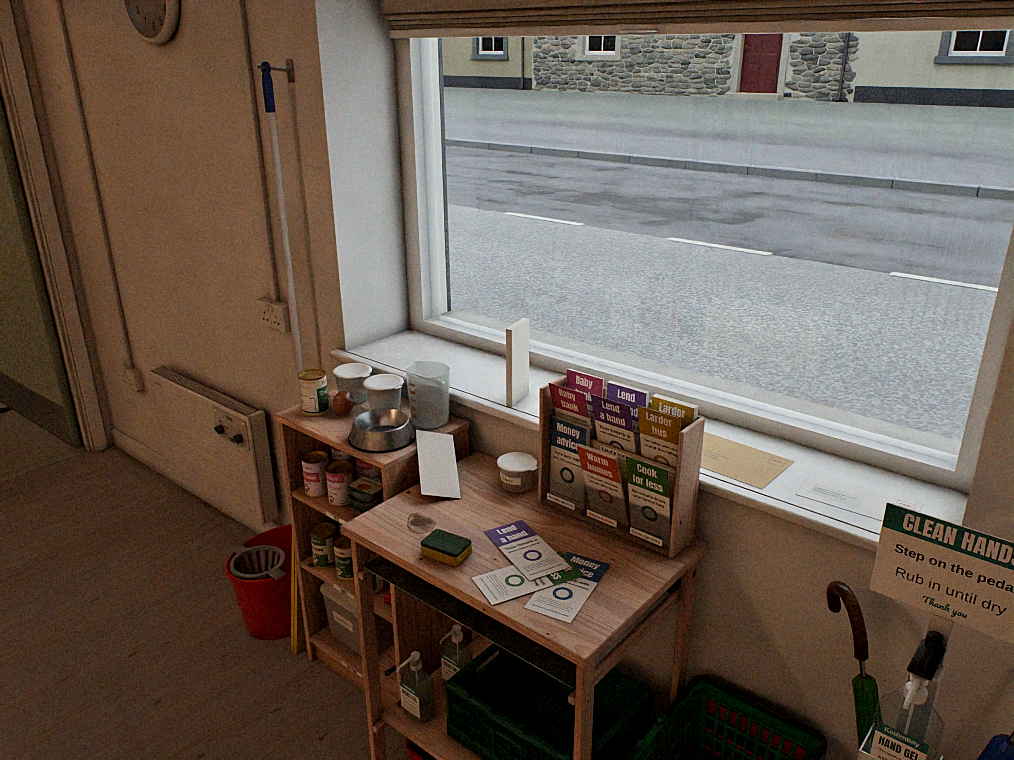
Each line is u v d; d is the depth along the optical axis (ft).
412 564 5.574
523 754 6.025
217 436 9.777
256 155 7.994
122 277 10.918
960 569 3.612
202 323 9.860
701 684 6.085
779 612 5.692
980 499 4.582
